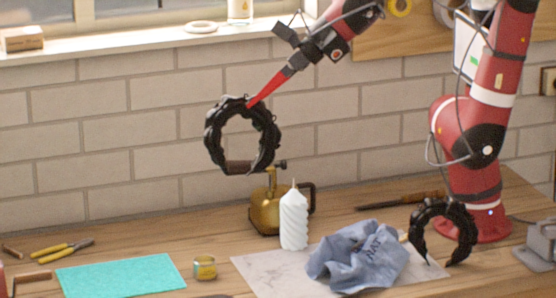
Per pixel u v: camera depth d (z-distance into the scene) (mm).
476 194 3035
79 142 3105
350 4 2585
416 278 2875
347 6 2586
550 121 3579
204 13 3230
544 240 2911
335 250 2939
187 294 2817
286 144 3307
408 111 3400
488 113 2763
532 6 2709
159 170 3207
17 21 6699
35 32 2984
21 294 2817
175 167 3220
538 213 3215
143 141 3164
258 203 3101
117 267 2940
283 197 3019
